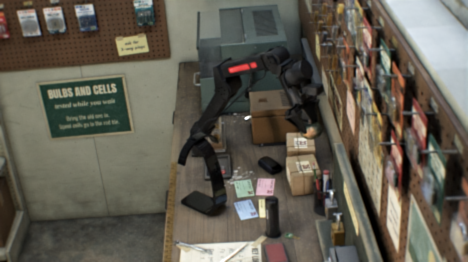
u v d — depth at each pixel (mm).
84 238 3655
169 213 2265
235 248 2088
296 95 2143
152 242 3594
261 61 2170
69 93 3415
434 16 1420
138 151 3611
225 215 2239
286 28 3296
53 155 3603
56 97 3423
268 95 2642
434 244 1193
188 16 3245
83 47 3284
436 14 1430
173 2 3206
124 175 3684
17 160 3609
